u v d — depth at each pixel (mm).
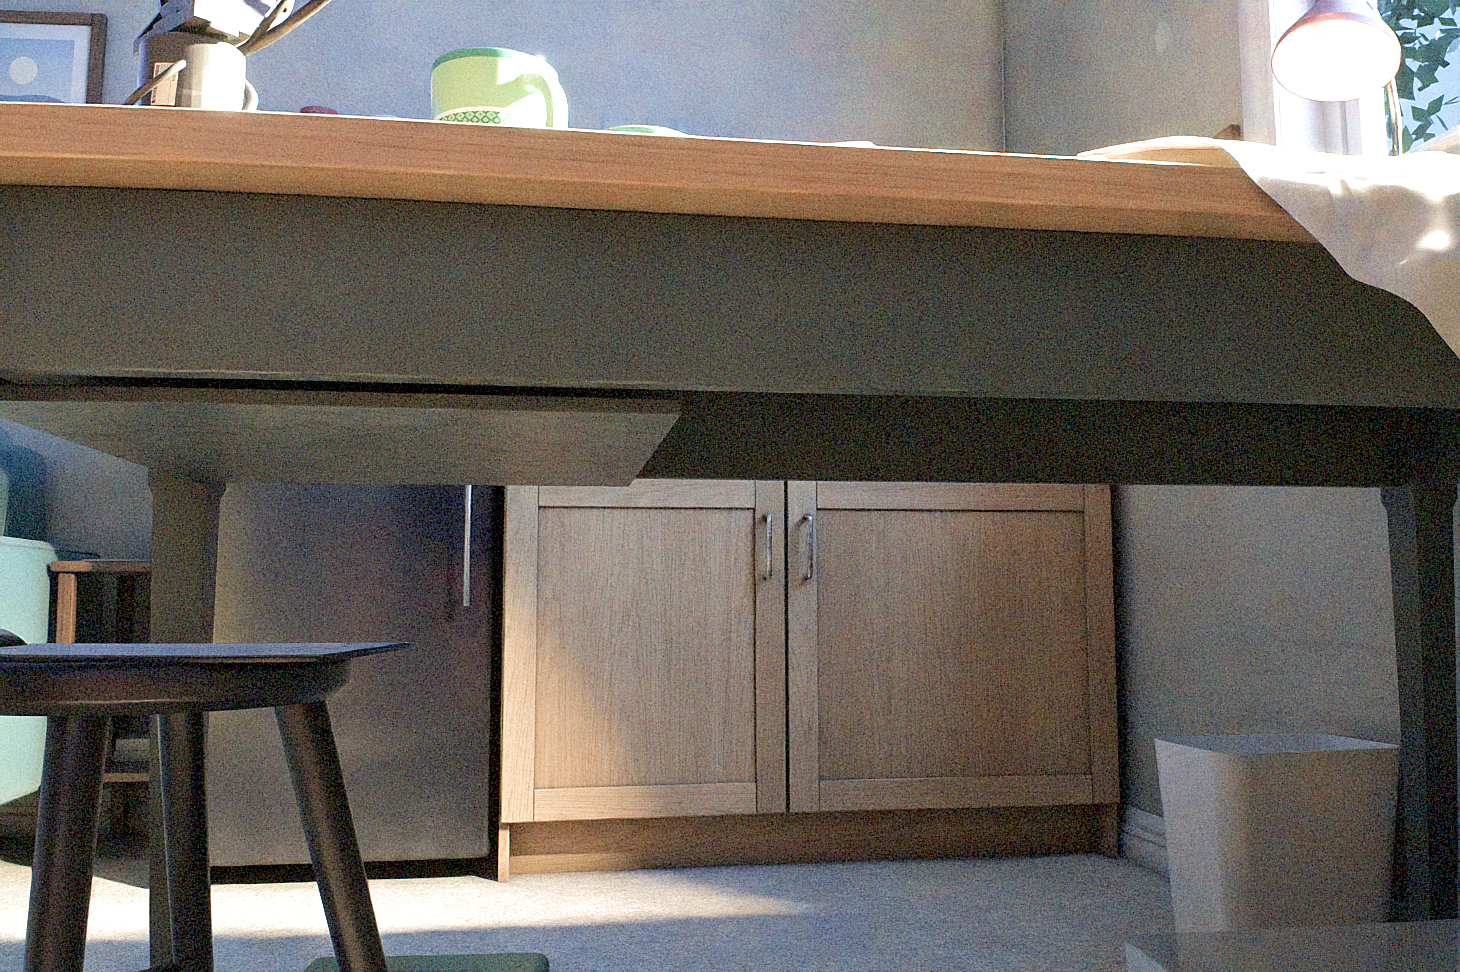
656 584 2256
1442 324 751
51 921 723
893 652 2317
